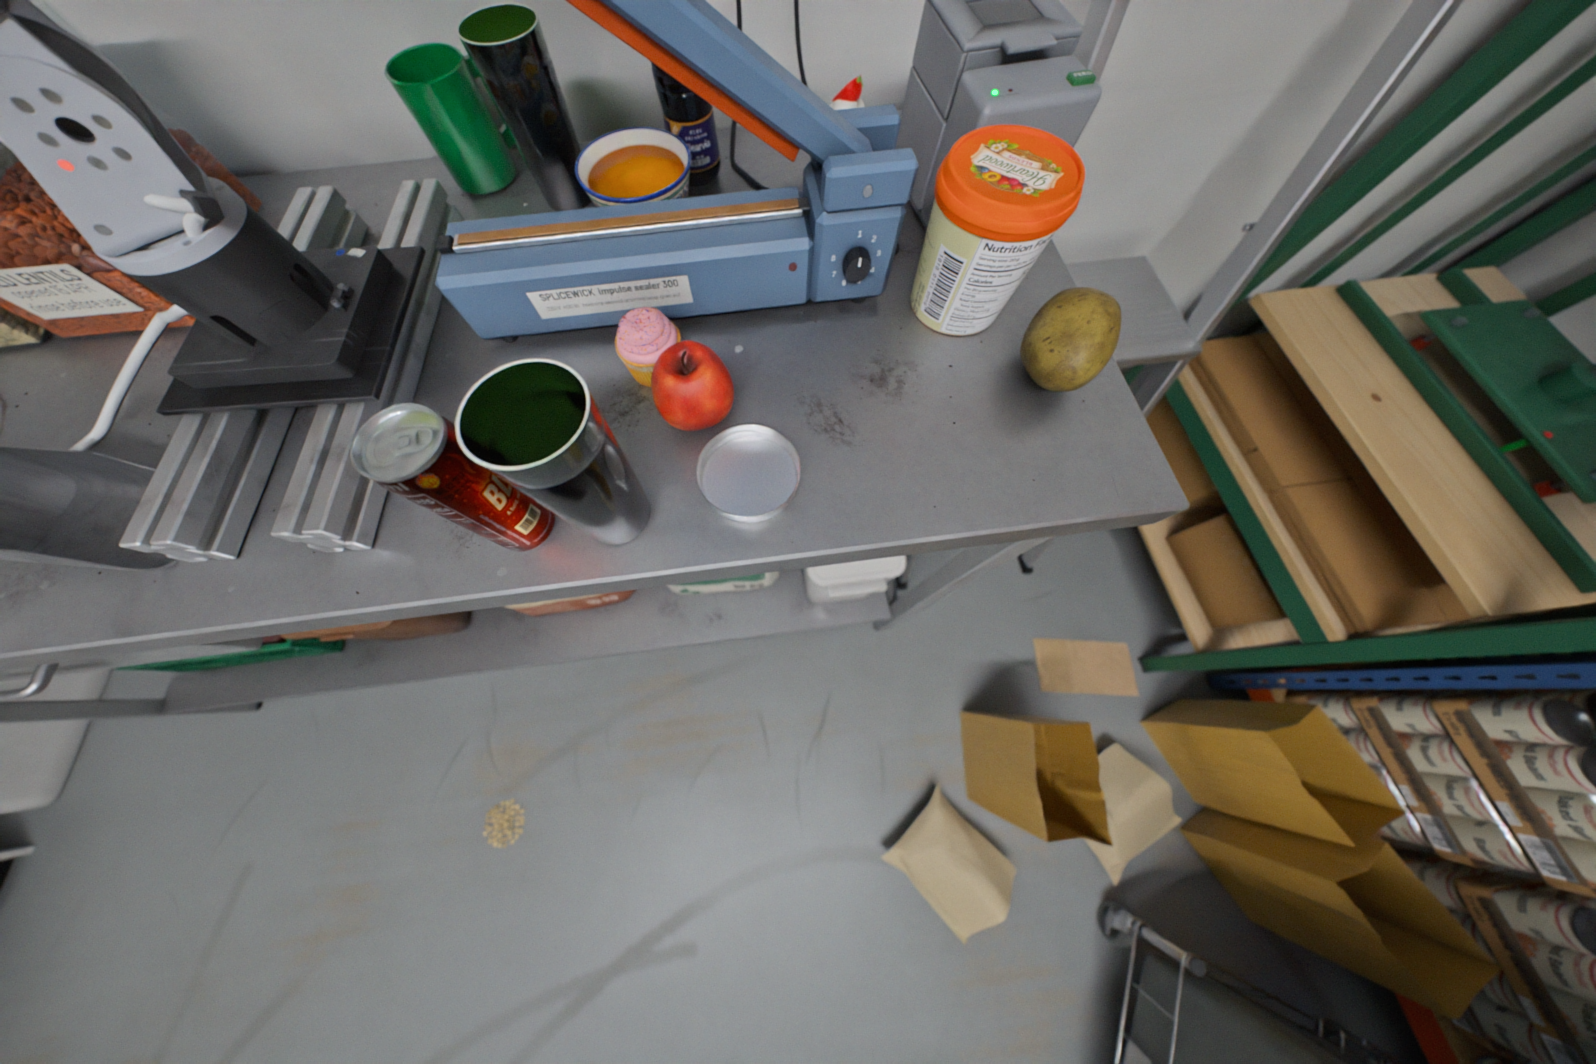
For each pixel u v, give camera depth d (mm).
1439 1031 782
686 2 235
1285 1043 615
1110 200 688
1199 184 681
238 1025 926
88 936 987
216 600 322
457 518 262
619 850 1023
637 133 413
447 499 242
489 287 346
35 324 411
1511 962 706
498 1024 917
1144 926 856
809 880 994
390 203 482
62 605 323
